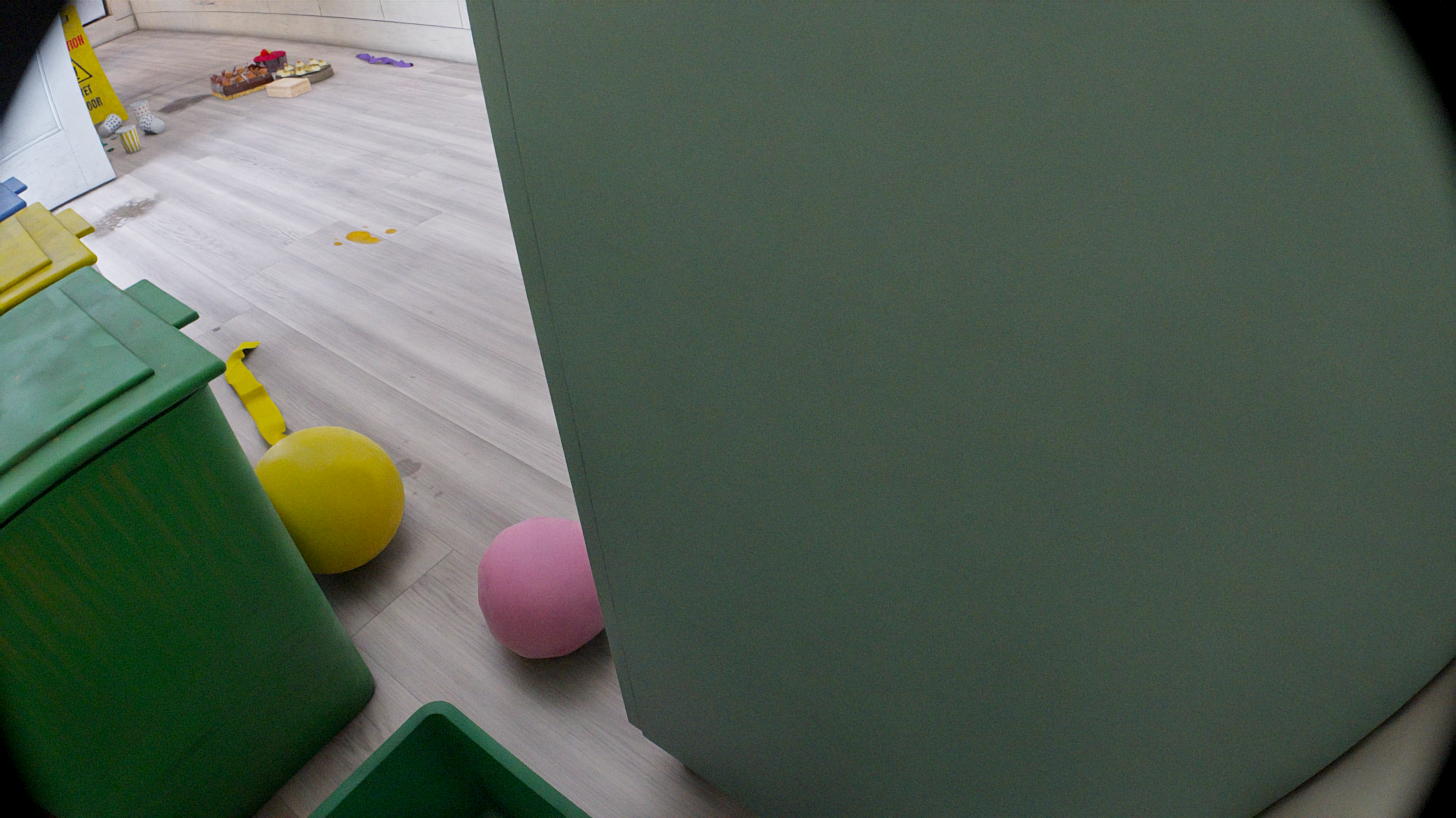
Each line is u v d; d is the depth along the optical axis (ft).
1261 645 0.694
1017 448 0.742
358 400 3.895
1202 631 0.732
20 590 1.290
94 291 1.811
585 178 0.880
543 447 3.600
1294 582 0.632
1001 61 0.530
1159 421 0.628
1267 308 0.517
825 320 0.791
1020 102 0.541
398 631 2.787
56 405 1.390
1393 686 0.617
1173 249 0.536
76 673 1.473
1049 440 0.713
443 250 5.225
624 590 1.591
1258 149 0.459
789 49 0.626
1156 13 0.448
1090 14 0.474
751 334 0.873
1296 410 0.545
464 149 6.848
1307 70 0.410
